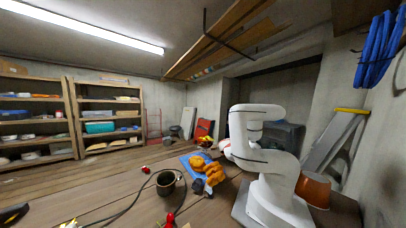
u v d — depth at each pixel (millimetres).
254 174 463
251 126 381
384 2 463
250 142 409
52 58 1515
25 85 1454
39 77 1254
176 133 2979
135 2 651
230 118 315
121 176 436
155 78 2389
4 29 918
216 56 1067
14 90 1411
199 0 632
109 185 388
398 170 202
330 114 773
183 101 2949
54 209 298
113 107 2057
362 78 274
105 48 1210
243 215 285
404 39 285
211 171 402
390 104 307
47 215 282
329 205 316
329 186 305
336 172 763
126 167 1404
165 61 1552
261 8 530
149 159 1615
